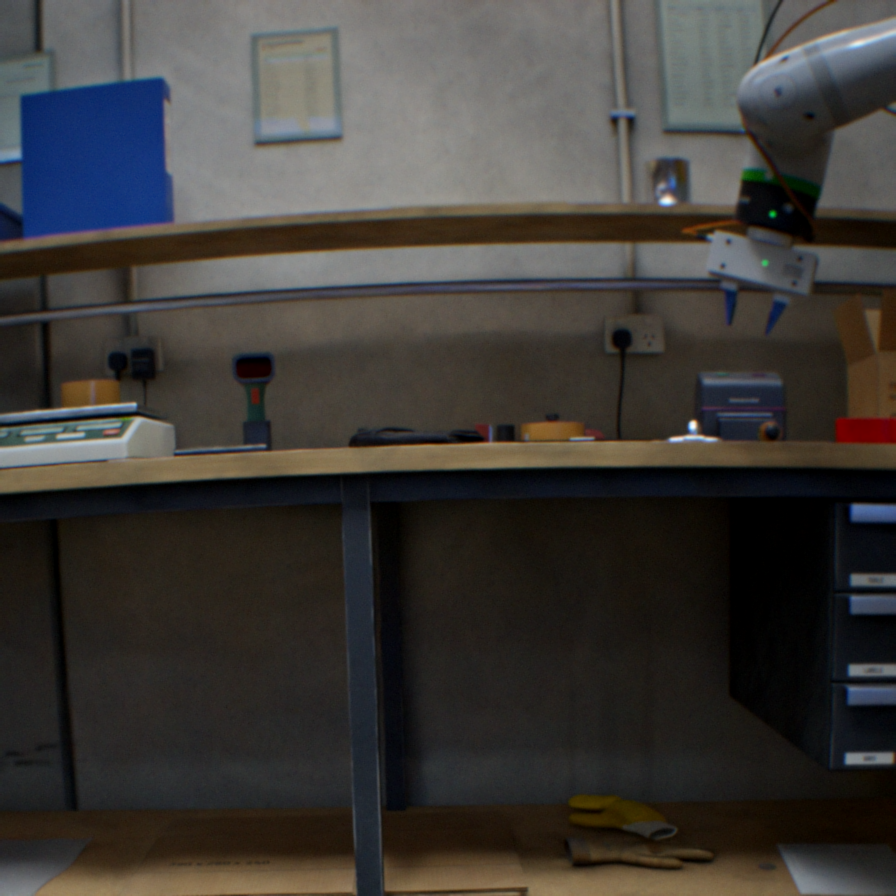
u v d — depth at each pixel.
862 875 1.975
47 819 2.584
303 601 2.524
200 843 2.296
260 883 2.038
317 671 2.553
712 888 1.958
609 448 1.635
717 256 1.440
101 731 2.625
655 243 2.296
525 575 2.469
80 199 2.178
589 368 2.366
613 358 2.356
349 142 2.308
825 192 2.235
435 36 2.242
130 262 2.312
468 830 2.314
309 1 2.247
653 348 2.309
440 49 2.247
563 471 1.680
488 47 2.237
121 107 2.131
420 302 2.369
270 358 2.027
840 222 1.998
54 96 2.136
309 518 2.486
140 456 1.947
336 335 2.399
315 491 1.720
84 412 1.964
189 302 2.234
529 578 2.470
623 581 2.452
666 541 2.426
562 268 2.326
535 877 2.063
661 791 2.538
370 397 2.420
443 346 2.384
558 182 2.288
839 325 1.910
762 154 1.324
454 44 2.242
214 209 2.363
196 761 2.620
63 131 2.151
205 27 2.277
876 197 2.225
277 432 2.453
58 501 1.756
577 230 2.151
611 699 2.507
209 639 2.560
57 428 1.940
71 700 2.619
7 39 2.313
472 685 2.529
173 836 2.353
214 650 2.564
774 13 1.256
